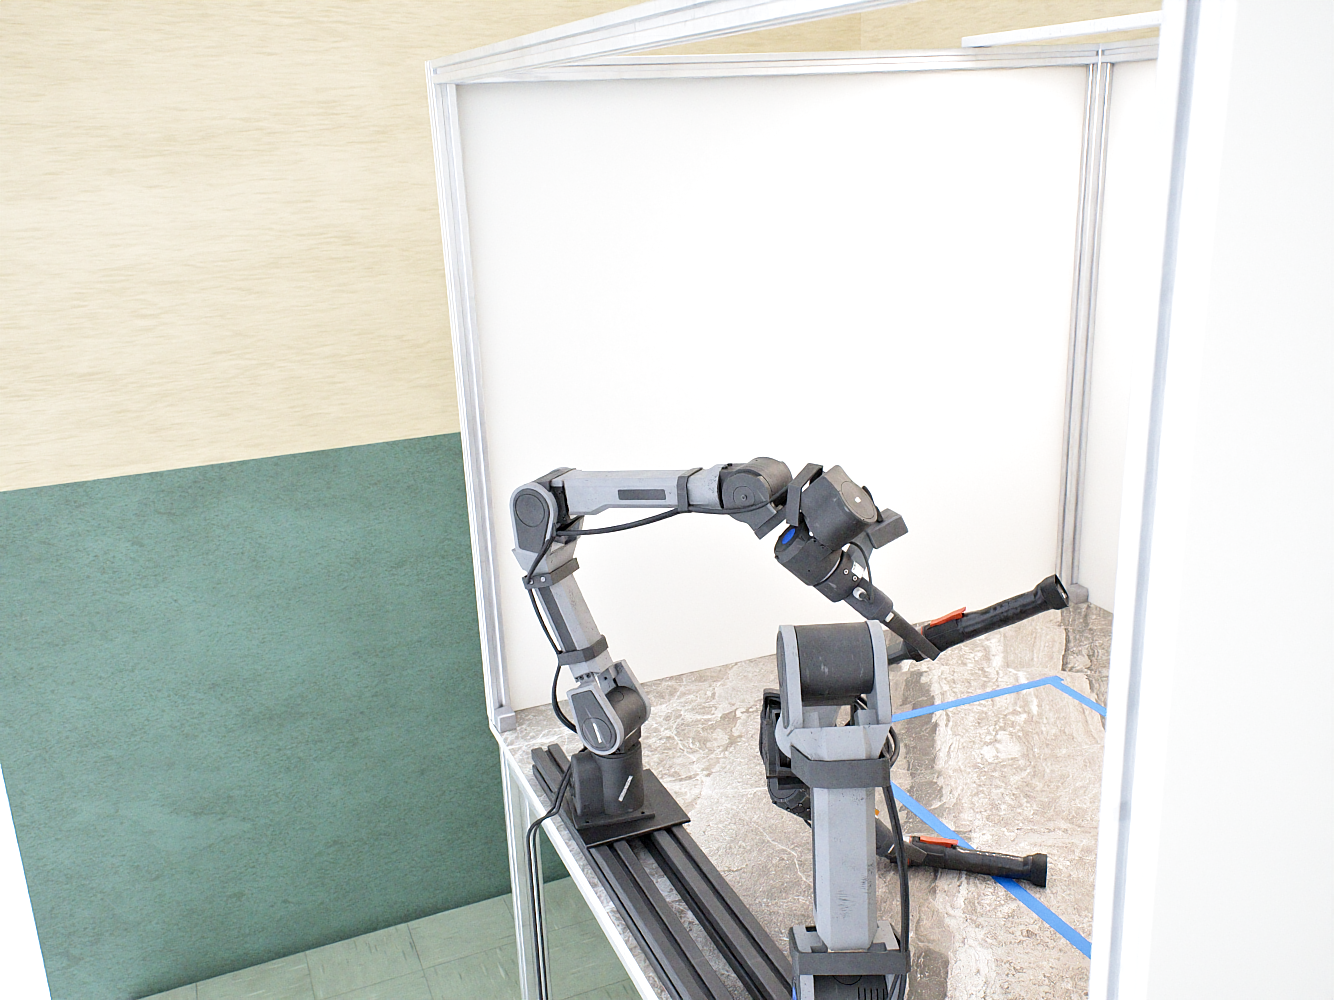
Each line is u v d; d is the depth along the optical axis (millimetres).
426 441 2586
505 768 1893
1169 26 466
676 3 868
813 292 1929
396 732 2735
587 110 1715
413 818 2807
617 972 2673
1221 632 521
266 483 2481
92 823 2527
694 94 1769
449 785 2821
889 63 1843
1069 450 2188
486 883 2928
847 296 1954
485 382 1761
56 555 2365
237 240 2342
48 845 2505
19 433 2285
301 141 2340
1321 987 614
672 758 1757
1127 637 537
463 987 2649
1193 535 499
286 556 2536
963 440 2117
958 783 1663
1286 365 494
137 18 2186
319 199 2379
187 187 2285
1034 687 1928
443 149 1625
